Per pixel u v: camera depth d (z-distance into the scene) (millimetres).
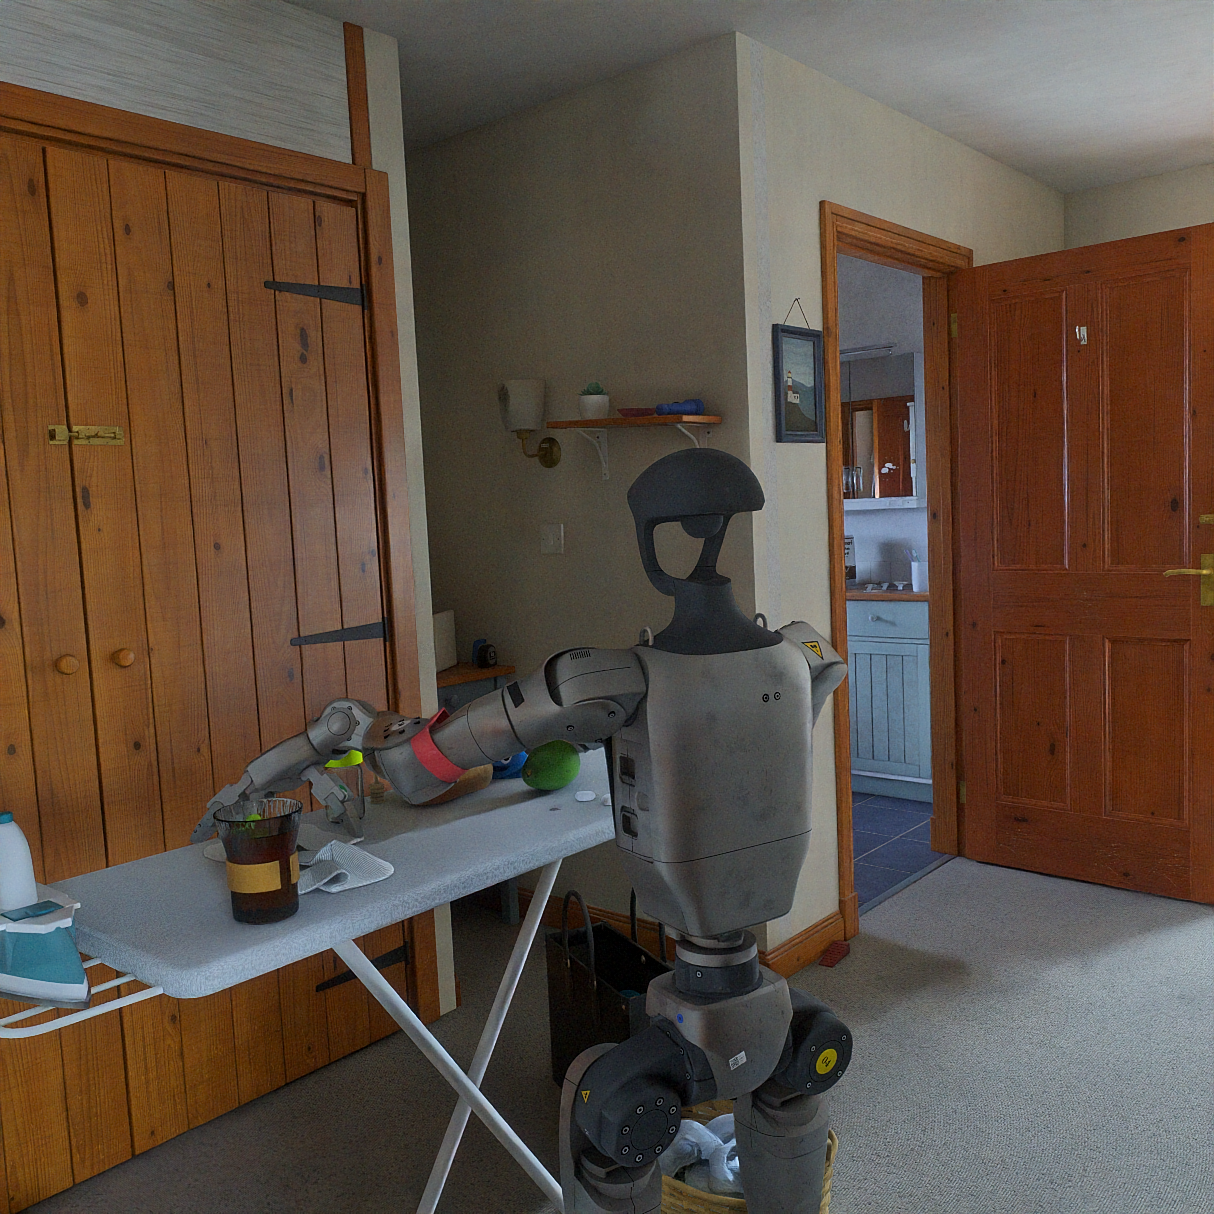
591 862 3350
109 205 2196
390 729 1137
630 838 1144
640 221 2998
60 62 2128
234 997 2444
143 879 1265
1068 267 3466
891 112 3364
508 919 3488
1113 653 3501
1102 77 3190
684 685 1084
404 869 1257
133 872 1293
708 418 2844
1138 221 4289
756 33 2776
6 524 2068
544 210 3215
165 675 2307
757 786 1131
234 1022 2445
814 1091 1245
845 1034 1250
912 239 3455
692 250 2899
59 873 2156
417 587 2794
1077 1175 2095
